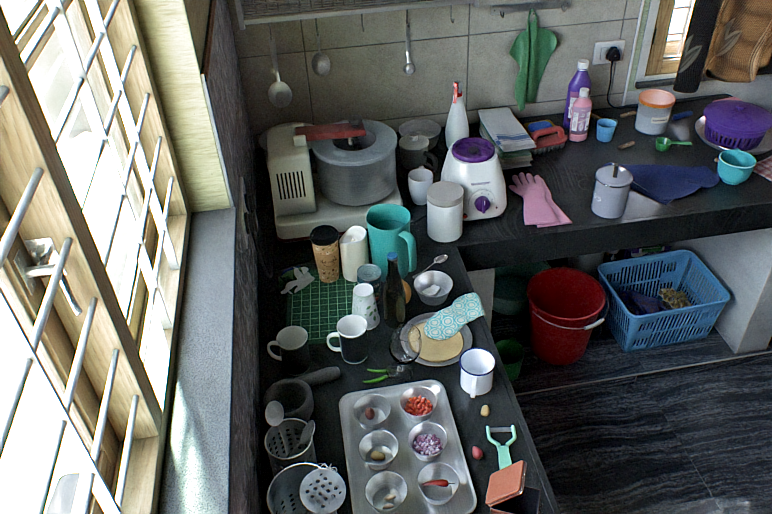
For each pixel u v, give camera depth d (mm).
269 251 2068
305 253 2063
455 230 2068
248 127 2374
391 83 2501
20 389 647
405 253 1896
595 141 2533
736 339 2702
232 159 1743
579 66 2474
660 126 2534
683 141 2452
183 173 1558
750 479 2330
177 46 1379
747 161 2281
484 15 2405
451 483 1405
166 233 1352
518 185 2294
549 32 2468
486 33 2450
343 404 1596
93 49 1039
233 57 2166
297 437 1463
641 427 2510
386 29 2372
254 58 2350
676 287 2950
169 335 1261
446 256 2021
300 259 2042
